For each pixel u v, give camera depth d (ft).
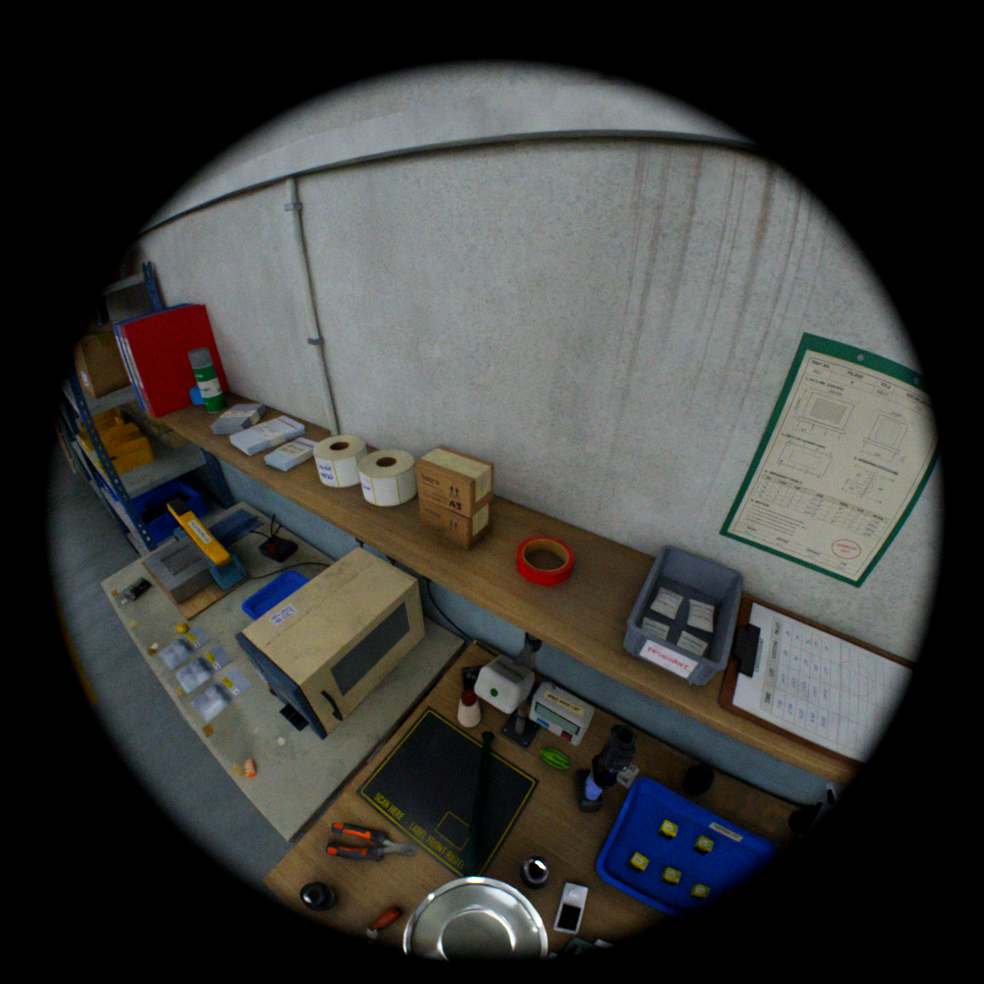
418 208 2.075
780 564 1.948
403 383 2.838
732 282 1.487
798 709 1.546
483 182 1.816
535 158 1.634
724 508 1.985
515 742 3.143
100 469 5.476
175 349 3.842
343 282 2.666
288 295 3.068
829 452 1.571
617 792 2.823
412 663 3.890
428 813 2.685
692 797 2.765
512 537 2.471
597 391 2.065
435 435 2.922
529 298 2.012
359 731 3.318
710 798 2.749
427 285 2.310
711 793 2.779
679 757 3.025
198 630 4.049
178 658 3.709
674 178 1.399
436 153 1.852
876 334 1.263
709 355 1.681
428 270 2.252
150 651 3.776
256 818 4.500
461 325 2.324
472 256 2.060
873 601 1.732
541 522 2.601
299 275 2.878
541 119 1.423
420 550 2.355
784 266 1.350
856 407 1.428
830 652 1.769
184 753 5.045
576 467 2.373
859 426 1.453
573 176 1.596
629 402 1.999
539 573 2.116
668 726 3.092
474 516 2.260
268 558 5.018
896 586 1.629
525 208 1.782
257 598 4.398
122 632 6.615
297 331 3.233
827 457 1.585
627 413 2.034
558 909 2.183
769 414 1.655
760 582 2.060
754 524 1.924
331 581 3.567
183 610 4.209
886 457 1.435
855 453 1.508
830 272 1.262
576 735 2.511
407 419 3.007
